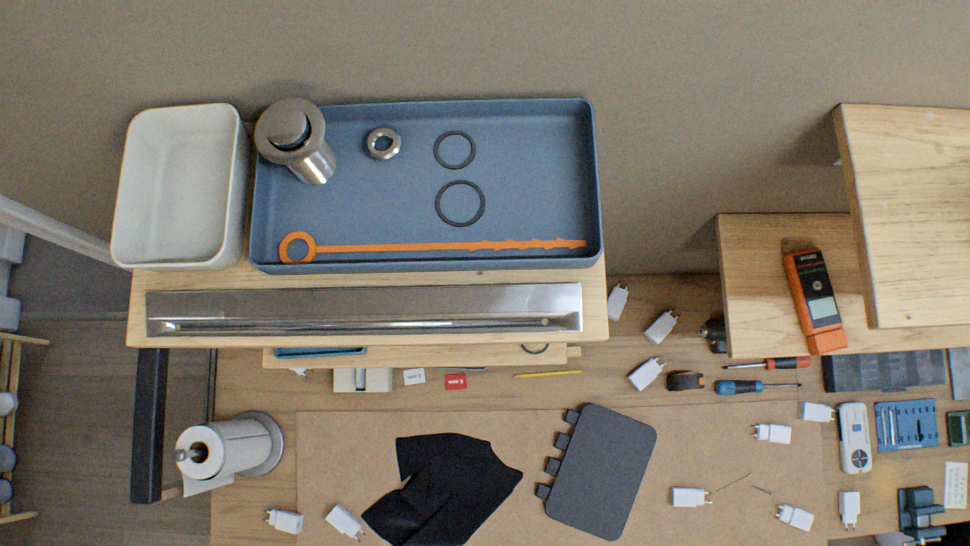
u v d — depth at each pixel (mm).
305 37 416
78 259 2183
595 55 449
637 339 1234
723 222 841
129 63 431
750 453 1173
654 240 993
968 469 1154
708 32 416
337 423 1203
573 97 500
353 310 491
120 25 383
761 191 756
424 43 430
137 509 1972
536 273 501
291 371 1231
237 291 493
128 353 2098
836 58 443
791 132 580
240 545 1153
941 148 501
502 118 527
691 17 399
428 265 474
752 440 1179
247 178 513
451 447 1185
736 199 787
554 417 1199
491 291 490
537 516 1155
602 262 503
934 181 494
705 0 380
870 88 486
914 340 797
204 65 443
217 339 493
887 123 507
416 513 1134
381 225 509
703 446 1178
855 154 500
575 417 1176
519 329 489
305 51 433
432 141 525
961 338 796
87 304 2142
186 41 410
